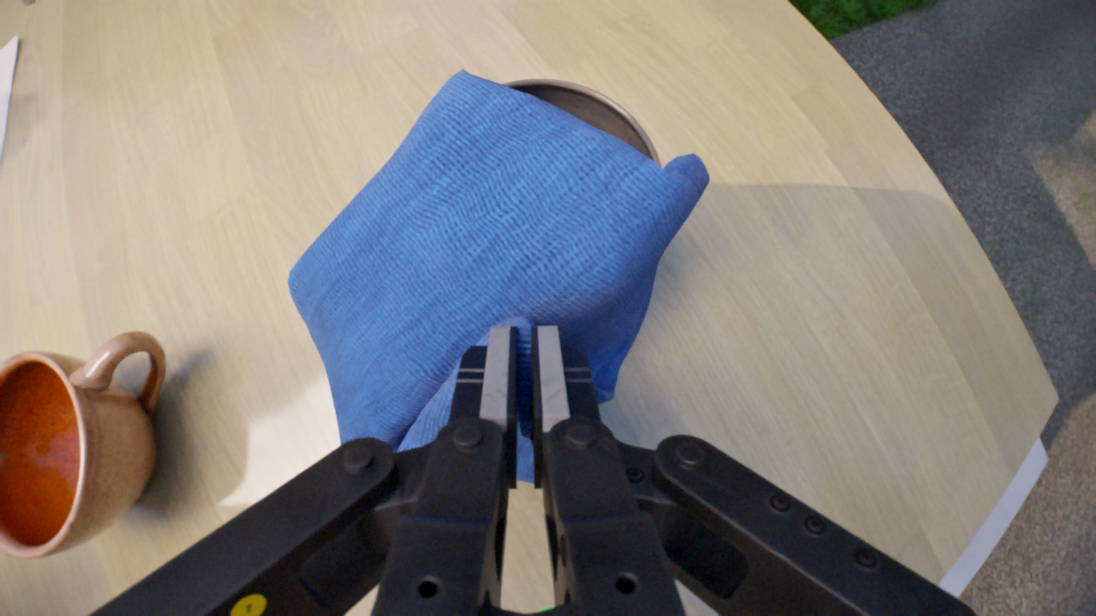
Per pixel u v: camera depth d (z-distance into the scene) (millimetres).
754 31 315
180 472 199
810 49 318
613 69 288
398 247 133
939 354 258
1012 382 259
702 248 259
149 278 225
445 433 73
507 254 126
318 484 60
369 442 69
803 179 280
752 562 55
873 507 228
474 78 135
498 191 128
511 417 79
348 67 273
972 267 280
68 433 177
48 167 236
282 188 247
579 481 65
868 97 312
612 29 299
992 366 260
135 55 266
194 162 246
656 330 244
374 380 141
